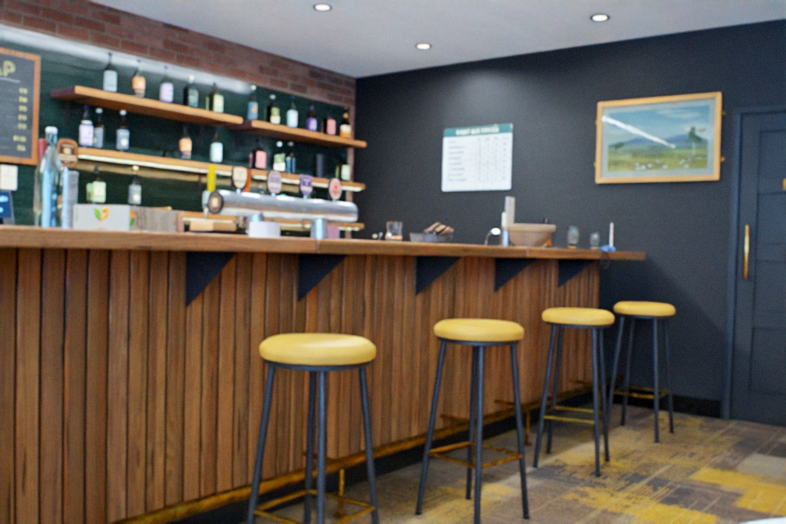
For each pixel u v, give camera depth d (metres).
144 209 2.245
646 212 5.338
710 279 5.071
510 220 4.204
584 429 4.632
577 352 5.225
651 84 5.313
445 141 6.354
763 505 3.246
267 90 6.114
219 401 2.783
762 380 4.882
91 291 2.367
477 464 2.852
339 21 5.232
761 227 4.889
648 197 5.329
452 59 6.190
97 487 2.404
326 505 3.133
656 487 3.486
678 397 5.186
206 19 5.256
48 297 2.254
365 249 2.893
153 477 2.570
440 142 6.400
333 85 6.733
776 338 4.832
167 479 2.613
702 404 5.087
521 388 4.607
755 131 4.896
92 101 4.777
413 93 6.570
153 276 2.545
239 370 2.856
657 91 5.287
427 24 5.242
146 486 2.555
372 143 6.845
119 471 2.463
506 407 4.470
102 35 4.962
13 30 4.487
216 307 2.760
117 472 2.457
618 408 5.296
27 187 4.601
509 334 2.894
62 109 4.758
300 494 2.487
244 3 4.886
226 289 2.791
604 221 5.526
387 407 3.575
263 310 2.941
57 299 2.277
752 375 4.920
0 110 4.428
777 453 4.135
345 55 6.164
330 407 3.263
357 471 3.435
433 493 3.331
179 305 2.630
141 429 2.527
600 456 4.014
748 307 4.924
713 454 4.095
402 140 6.641
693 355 5.137
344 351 2.197
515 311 4.511
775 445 4.316
